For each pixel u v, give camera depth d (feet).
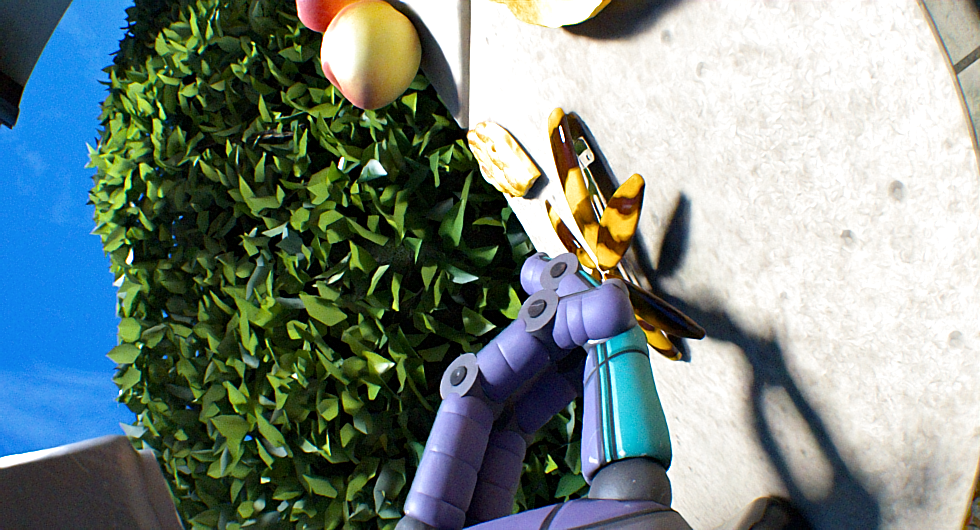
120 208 1.356
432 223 1.973
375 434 1.426
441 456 0.197
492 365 0.229
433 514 0.174
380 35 0.638
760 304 0.235
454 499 0.183
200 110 1.978
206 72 1.546
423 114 1.836
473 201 1.665
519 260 1.538
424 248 1.953
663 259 0.367
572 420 1.324
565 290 0.260
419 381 1.429
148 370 1.435
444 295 1.920
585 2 0.215
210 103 1.601
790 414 0.225
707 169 0.238
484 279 1.523
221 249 1.744
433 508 0.176
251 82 1.673
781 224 0.181
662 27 0.200
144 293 1.528
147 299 1.534
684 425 0.489
